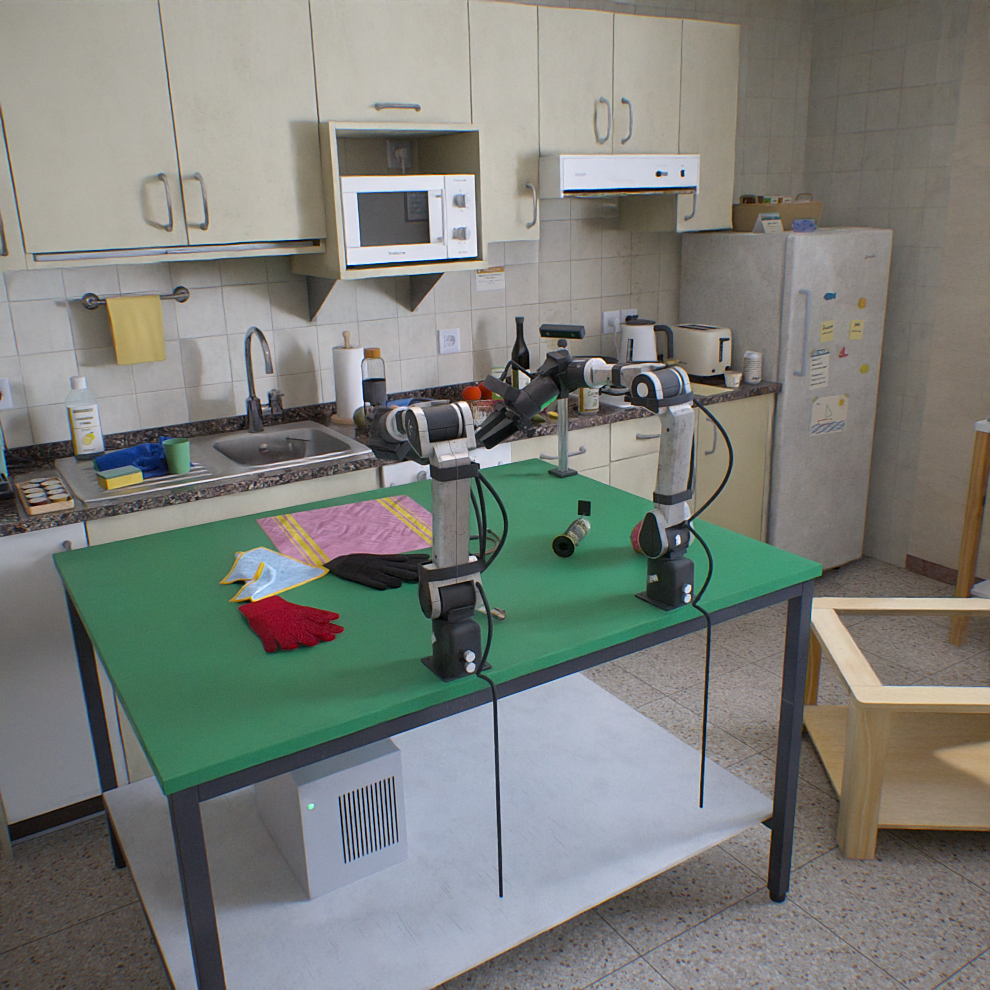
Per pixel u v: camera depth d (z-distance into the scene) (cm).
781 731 205.0
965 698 217.1
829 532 382.0
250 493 249.7
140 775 252.6
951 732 265.6
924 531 392.6
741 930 209.2
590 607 175.7
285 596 184.9
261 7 245.0
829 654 241.2
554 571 193.1
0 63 217.8
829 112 394.2
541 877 194.4
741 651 335.9
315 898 190.5
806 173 409.7
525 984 196.6
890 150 373.8
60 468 259.3
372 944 178.3
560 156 291.5
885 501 406.2
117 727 245.9
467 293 336.2
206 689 150.2
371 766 189.9
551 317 358.2
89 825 252.0
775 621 358.5
